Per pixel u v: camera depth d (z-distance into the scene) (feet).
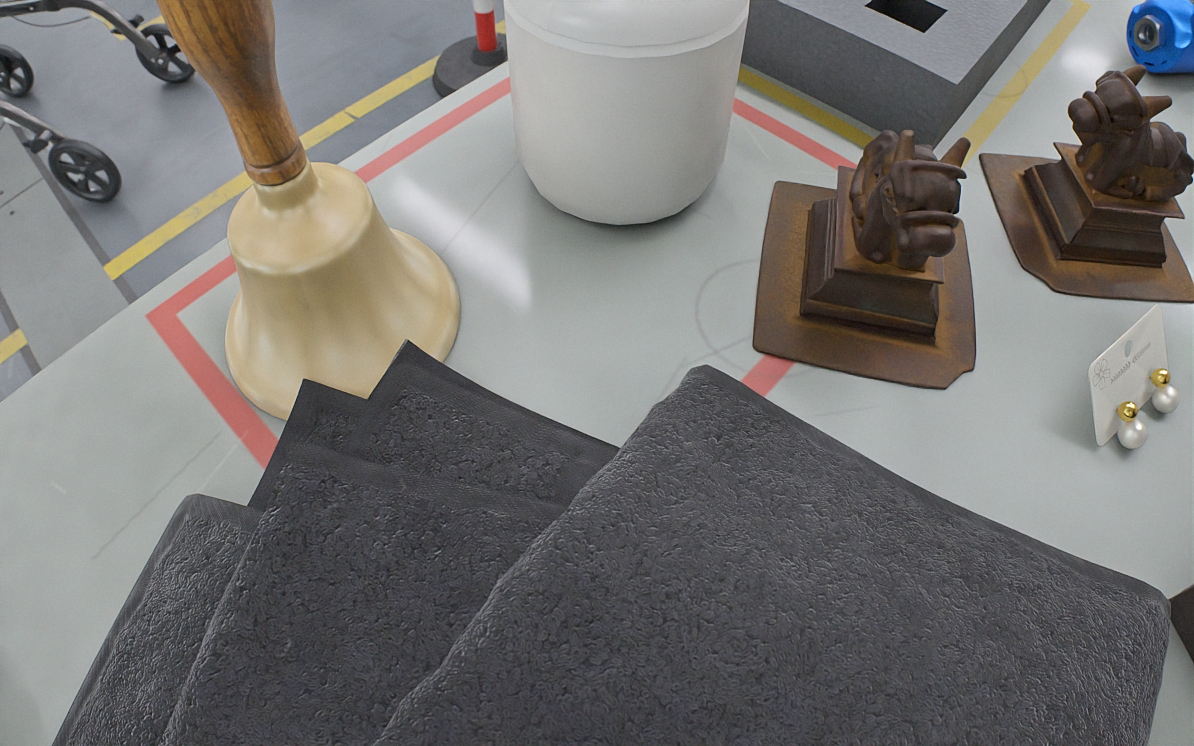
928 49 0.944
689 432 0.687
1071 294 0.853
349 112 5.214
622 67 0.701
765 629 0.538
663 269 0.879
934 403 0.769
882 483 0.674
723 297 0.854
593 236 0.910
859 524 0.622
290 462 0.631
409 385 0.726
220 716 0.510
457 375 0.766
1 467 0.722
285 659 0.544
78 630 0.623
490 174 0.977
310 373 0.738
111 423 0.759
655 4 0.668
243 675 0.530
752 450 0.681
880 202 0.710
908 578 0.575
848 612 0.550
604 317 0.839
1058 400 0.767
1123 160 0.785
